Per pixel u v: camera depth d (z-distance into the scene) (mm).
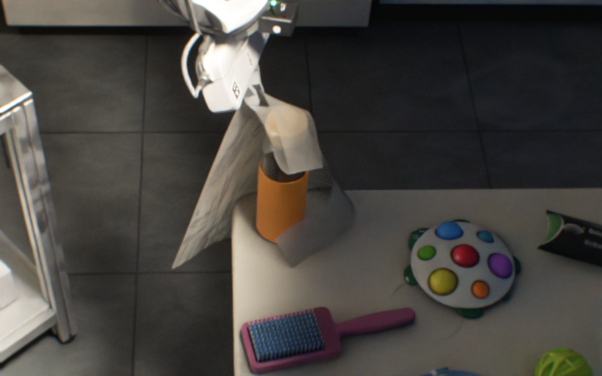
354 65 2889
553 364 1446
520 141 2760
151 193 2595
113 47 2879
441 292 1562
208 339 2364
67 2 2713
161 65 2850
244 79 1391
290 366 1496
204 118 2747
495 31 2998
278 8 1355
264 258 1606
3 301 2193
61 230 2515
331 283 1586
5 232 2503
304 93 2818
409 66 2899
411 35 2970
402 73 2881
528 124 2796
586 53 2966
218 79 1338
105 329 2364
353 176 2661
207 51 1328
